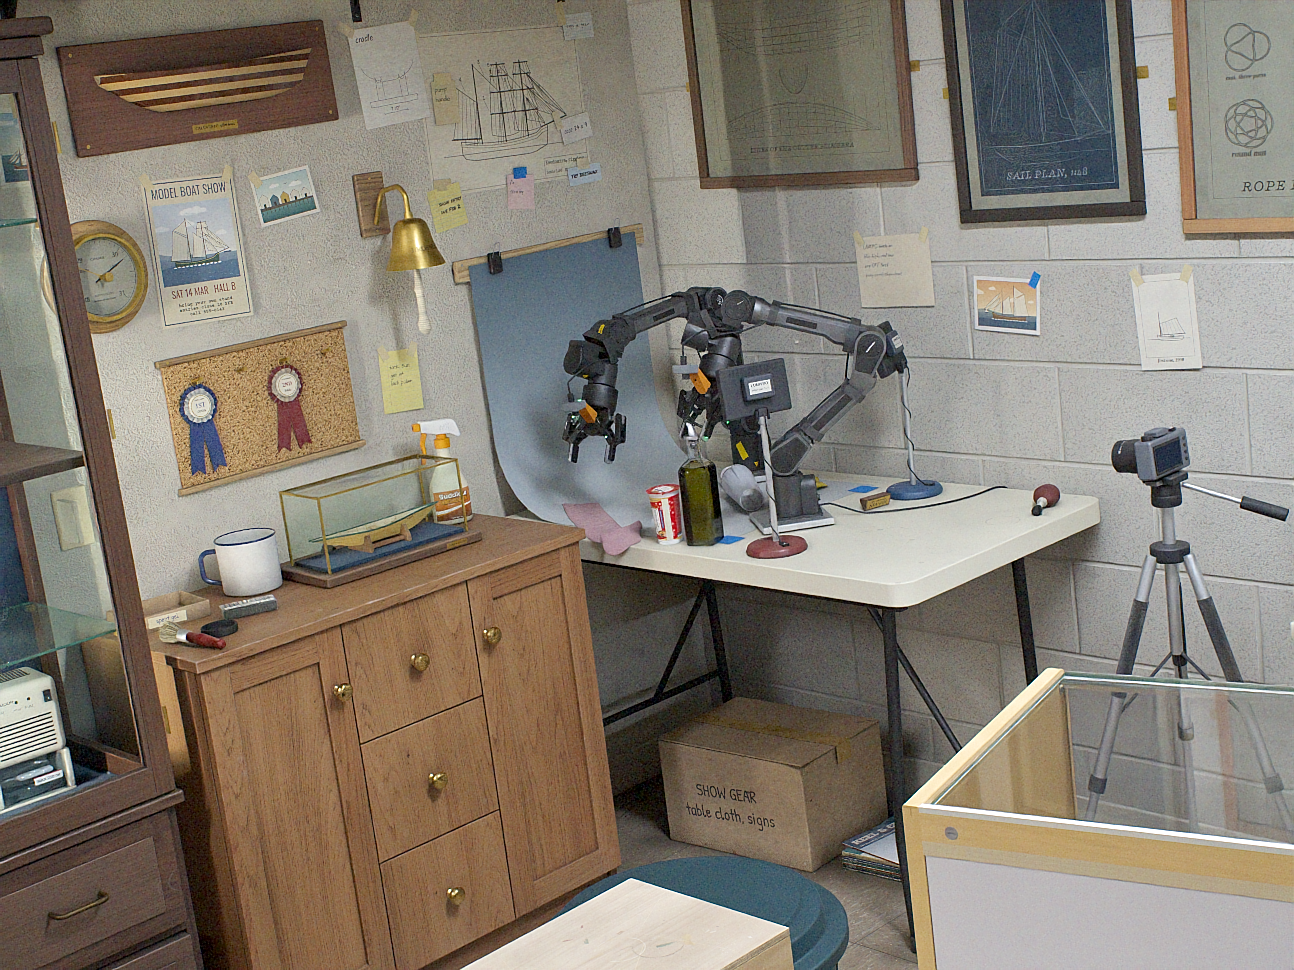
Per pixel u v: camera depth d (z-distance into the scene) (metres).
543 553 3.811
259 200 3.814
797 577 3.558
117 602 3.207
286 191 3.856
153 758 3.275
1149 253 3.616
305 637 3.438
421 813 3.648
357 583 3.658
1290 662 3.609
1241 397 3.550
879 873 3.975
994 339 3.920
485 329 4.198
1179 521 3.708
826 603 4.443
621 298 4.469
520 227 4.280
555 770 3.886
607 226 4.459
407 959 3.651
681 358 3.753
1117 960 1.935
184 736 3.390
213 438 3.768
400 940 3.636
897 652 3.851
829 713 4.268
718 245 4.419
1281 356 3.473
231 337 3.796
